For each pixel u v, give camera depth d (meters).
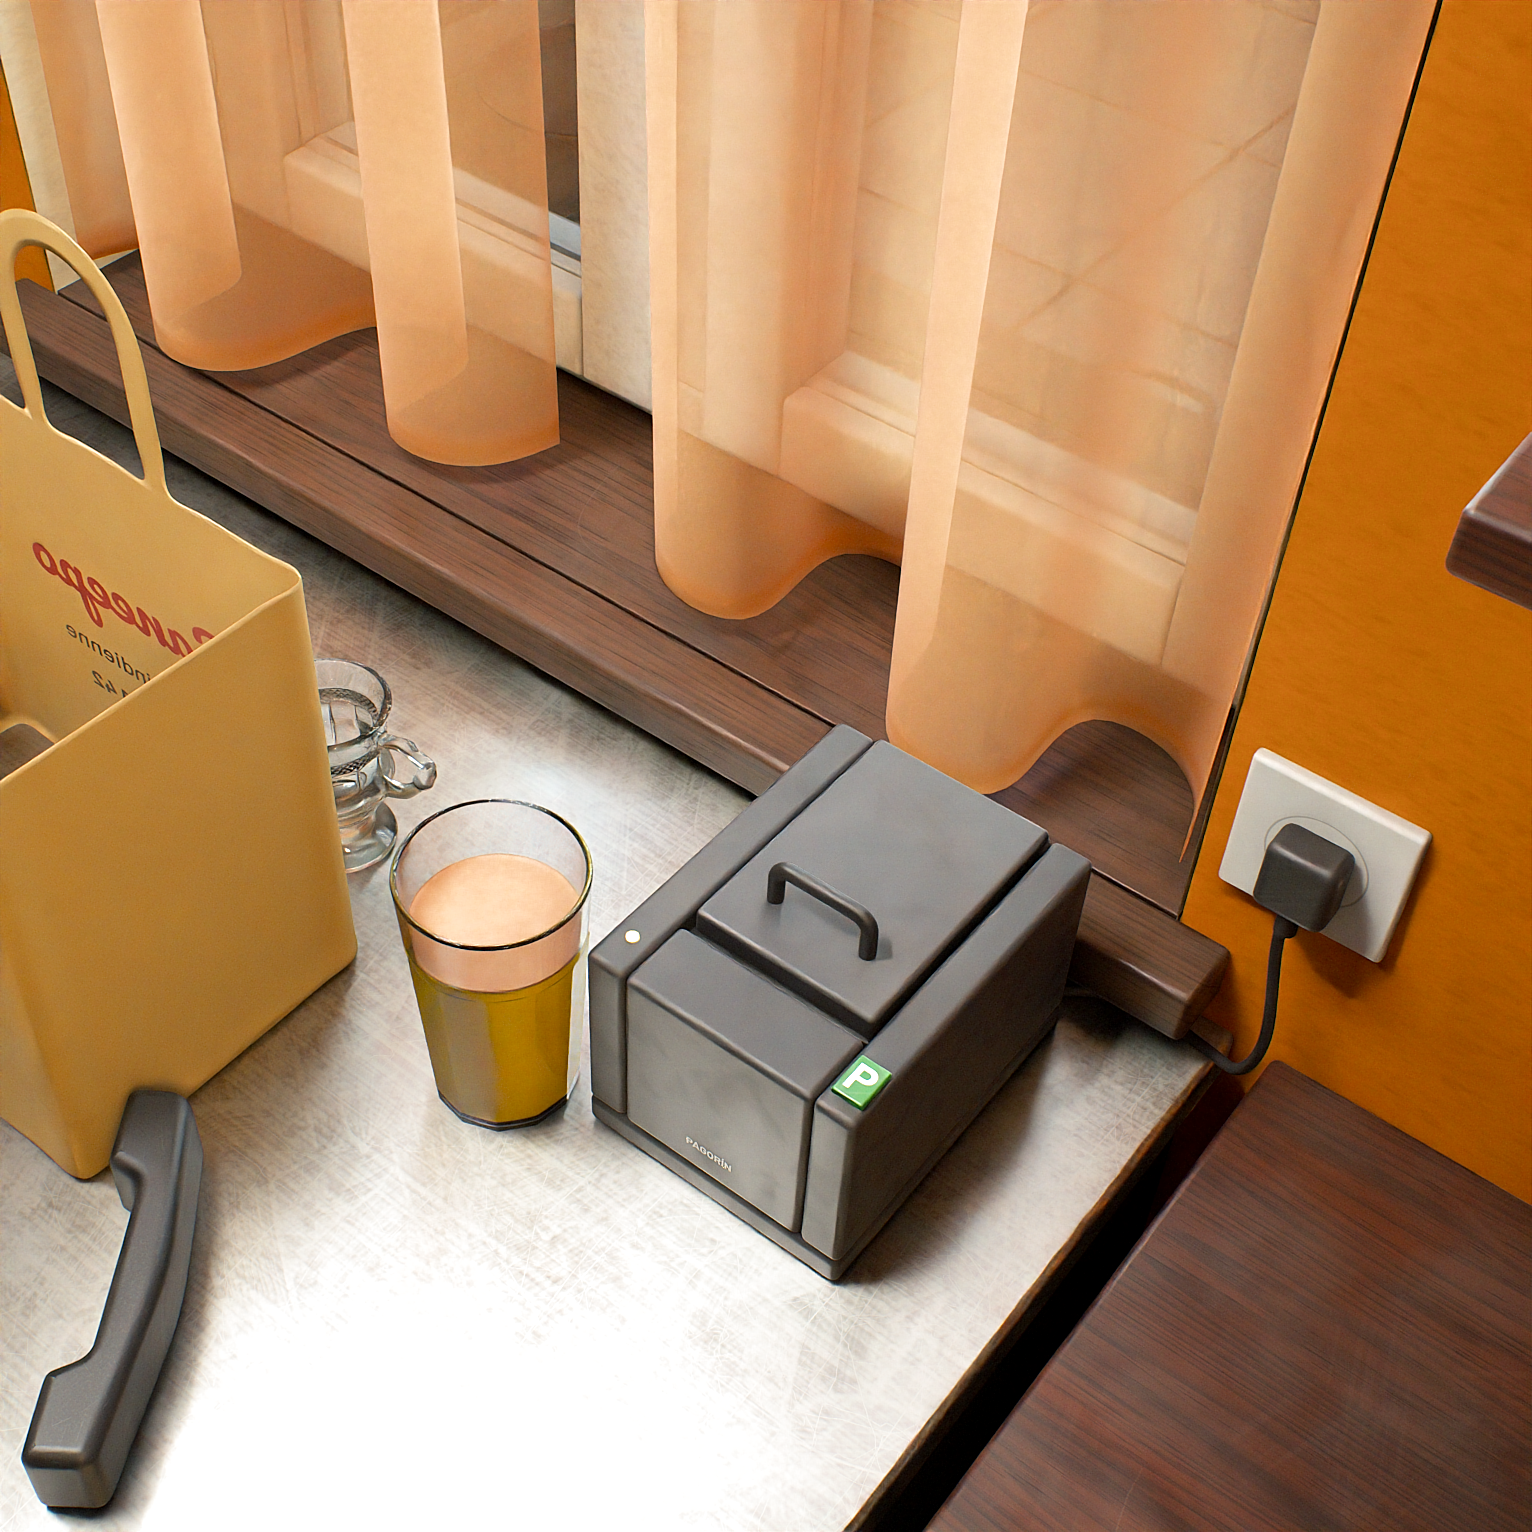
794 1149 0.879
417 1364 0.894
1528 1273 0.947
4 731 1.153
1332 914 0.923
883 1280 0.931
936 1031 0.876
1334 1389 0.902
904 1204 0.960
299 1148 0.968
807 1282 0.929
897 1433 0.880
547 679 1.200
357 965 1.046
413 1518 0.846
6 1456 0.857
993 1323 0.918
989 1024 0.931
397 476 1.244
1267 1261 0.946
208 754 0.877
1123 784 1.085
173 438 1.290
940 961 0.909
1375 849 0.905
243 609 0.924
